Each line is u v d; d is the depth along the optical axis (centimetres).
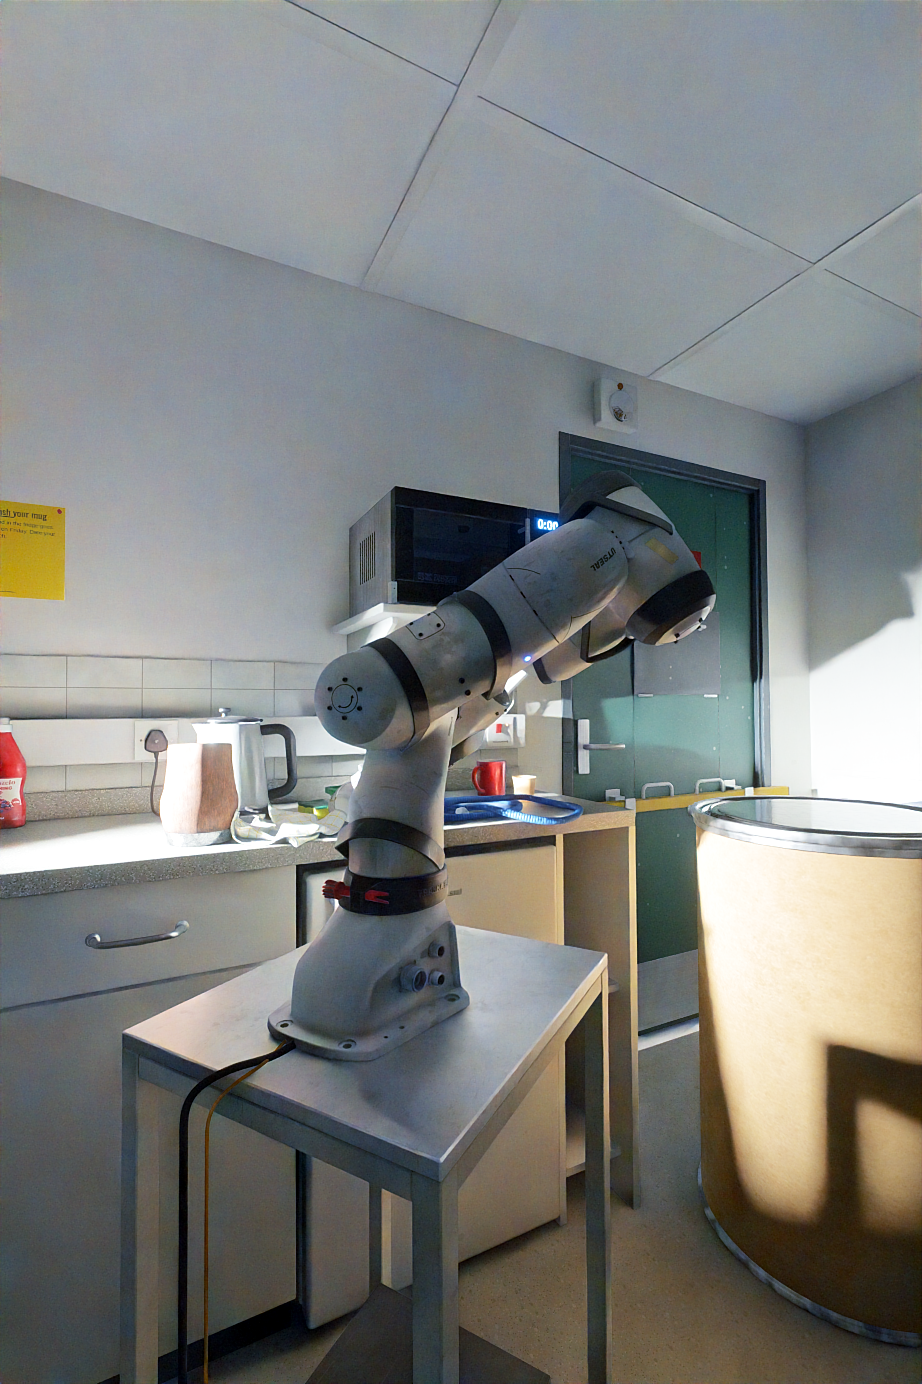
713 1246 131.3
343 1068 55.4
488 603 63.6
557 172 135.1
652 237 153.9
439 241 154.8
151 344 147.7
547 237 153.7
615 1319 115.7
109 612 142.4
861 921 114.4
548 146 128.4
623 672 214.4
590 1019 79.6
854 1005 114.5
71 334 140.4
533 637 64.1
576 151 129.6
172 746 107.9
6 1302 90.8
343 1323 115.2
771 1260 122.4
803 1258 118.1
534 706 194.0
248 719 128.7
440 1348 43.7
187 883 103.0
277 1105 51.6
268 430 159.5
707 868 139.4
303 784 159.7
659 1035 215.4
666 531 68.0
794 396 232.9
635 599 68.2
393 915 65.3
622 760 213.3
